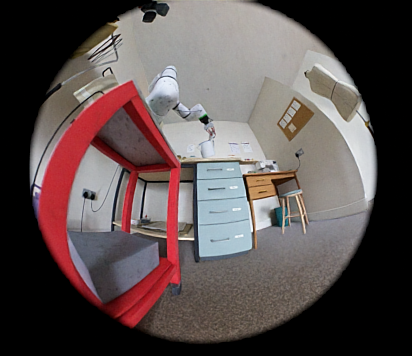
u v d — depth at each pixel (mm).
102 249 71
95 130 56
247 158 1418
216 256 468
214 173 735
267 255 349
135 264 103
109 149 255
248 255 432
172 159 350
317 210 413
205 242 490
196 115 755
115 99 74
